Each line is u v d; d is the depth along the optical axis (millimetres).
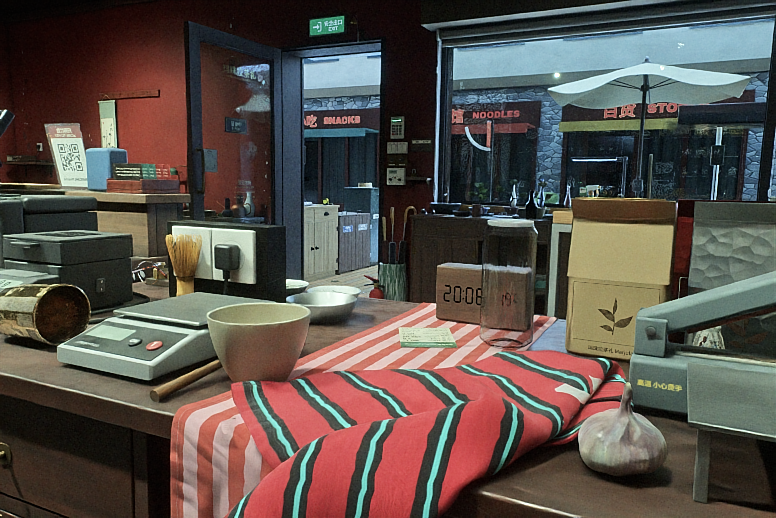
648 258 670
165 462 573
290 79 5184
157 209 1235
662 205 656
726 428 372
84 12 5951
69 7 5971
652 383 524
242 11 5114
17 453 638
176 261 962
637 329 536
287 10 4914
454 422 414
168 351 601
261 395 536
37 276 841
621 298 681
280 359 560
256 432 470
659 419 523
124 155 1313
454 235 4006
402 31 4487
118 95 5841
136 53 5704
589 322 701
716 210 635
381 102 4620
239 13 5129
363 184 7534
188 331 637
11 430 639
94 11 5889
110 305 949
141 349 610
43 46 6266
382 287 4310
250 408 513
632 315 678
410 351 714
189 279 919
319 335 784
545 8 3828
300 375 618
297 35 4897
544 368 574
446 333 793
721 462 445
